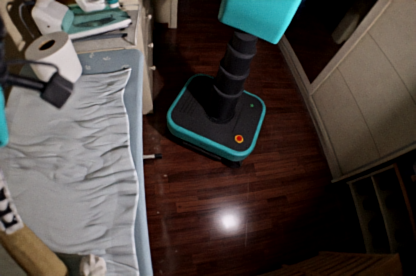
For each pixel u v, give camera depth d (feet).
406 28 2.391
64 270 0.797
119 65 1.571
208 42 6.040
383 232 3.971
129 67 1.576
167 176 4.076
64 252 0.924
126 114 1.374
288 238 3.868
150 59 4.247
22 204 0.978
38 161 1.119
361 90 3.643
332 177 4.667
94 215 1.060
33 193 1.026
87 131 1.277
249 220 3.936
